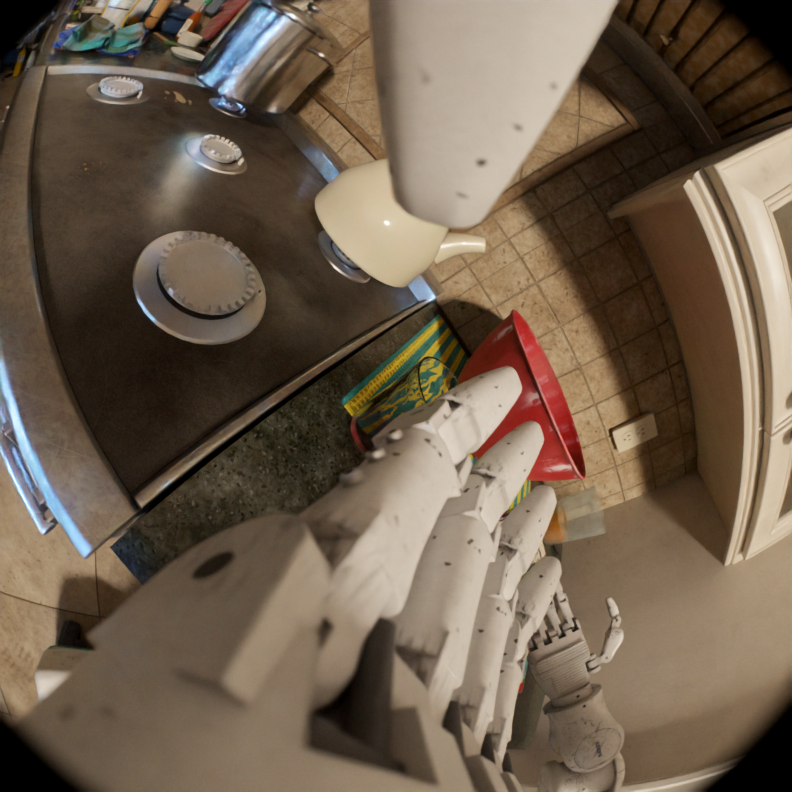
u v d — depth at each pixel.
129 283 0.165
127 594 0.497
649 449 0.541
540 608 0.058
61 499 0.080
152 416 0.156
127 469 0.129
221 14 0.297
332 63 0.290
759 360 0.151
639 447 0.550
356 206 0.304
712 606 0.210
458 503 0.055
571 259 0.469
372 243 0.326
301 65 0.286
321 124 0.514
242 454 0.191
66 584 0.350
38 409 0.082
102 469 0.107
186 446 0.168
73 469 0.092
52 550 0.363
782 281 0.093
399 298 0.513
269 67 0.263
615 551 0.522
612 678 0.256
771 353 0.127
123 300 0.159
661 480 0.548
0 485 0.279
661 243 0.302
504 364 0.346
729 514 0.286
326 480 0.237
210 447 0.168
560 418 0.511
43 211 0.095
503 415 0.067
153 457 0.147
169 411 0.167
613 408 0.550
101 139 0.142
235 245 0.271
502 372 0.073
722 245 0.142
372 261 0.344
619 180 0.350
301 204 0.407
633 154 0.307
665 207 0.230
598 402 0.563
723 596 0.203
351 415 0.291
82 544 0.081
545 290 0.519
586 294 0.485
